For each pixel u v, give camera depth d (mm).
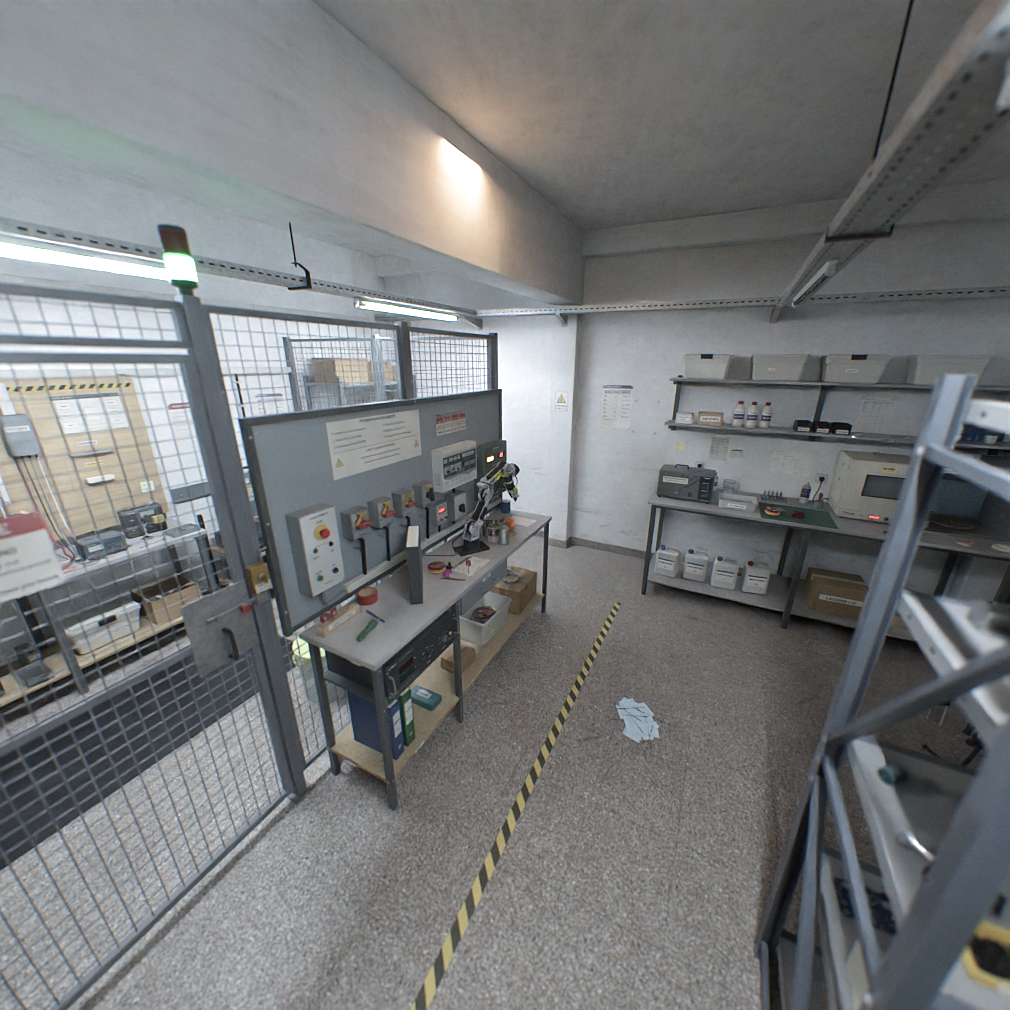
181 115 1099
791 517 3168
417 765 2180
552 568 4254
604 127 2075
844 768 2188
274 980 1423
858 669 1110
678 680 2779
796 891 1677
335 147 1499
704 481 3411
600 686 2721
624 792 2055
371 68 1581
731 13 1388
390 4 1367
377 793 2037
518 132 2130
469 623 2750
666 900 1645
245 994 1391
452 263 2307
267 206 1463
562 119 2010
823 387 3295
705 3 1351
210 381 1401
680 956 1490
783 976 1337
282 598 1732
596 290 3930
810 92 1790
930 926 622
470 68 1664
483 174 2303
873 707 2578
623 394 4094
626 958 1484
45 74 887
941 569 3380
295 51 1328
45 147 2337
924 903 640
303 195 1422
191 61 1100
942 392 851
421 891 1664
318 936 1532
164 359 1287
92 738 2308
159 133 1065
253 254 3602
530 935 1541
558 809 1974
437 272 4588
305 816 1932
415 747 2066
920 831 910
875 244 3007
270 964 1460
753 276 3373
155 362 1269
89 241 1692
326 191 1494
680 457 3954
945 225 2830
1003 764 534
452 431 2619
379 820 1918
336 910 1604
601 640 3167
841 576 3373
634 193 2890
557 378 4192
